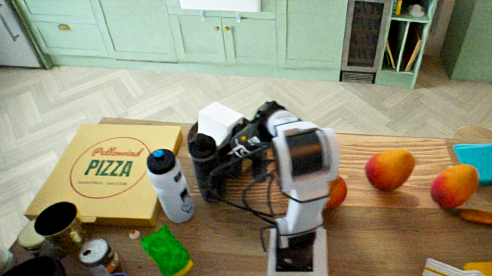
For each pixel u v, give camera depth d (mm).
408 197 990
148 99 2548
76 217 674
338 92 2808
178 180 778
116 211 815
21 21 2437
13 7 2358
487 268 829
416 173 1061
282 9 2447
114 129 1026
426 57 3337
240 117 968
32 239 689
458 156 1127
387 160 946
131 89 2618
